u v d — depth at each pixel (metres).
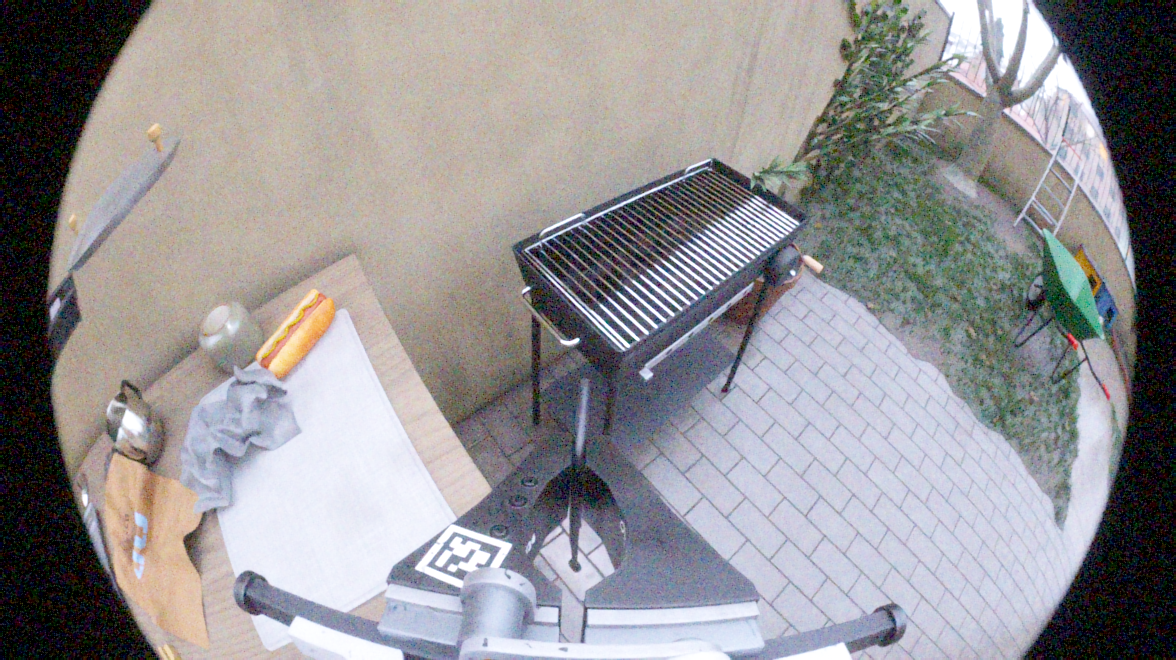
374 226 0.679
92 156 0.186
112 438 0.281
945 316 1.706
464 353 1.103
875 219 2.188
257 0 0.291
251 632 0.268
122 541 0.225
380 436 0.449
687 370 1.231
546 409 1.359
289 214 0.544
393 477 0.418
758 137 1.401
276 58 0.374
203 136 0.359
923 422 1.324
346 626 0.067
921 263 1.971
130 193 0.170
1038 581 0.722
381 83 0.516
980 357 1.509
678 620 0.074
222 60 0.313
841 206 2.261
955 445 1.246
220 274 0.501
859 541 1.055
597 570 1.037
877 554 1.018
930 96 3.240
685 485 1.204
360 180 0.603
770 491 1.185
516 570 0.086
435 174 0.699
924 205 2.401
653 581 0.085
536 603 0.077
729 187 0.966
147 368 0.446
